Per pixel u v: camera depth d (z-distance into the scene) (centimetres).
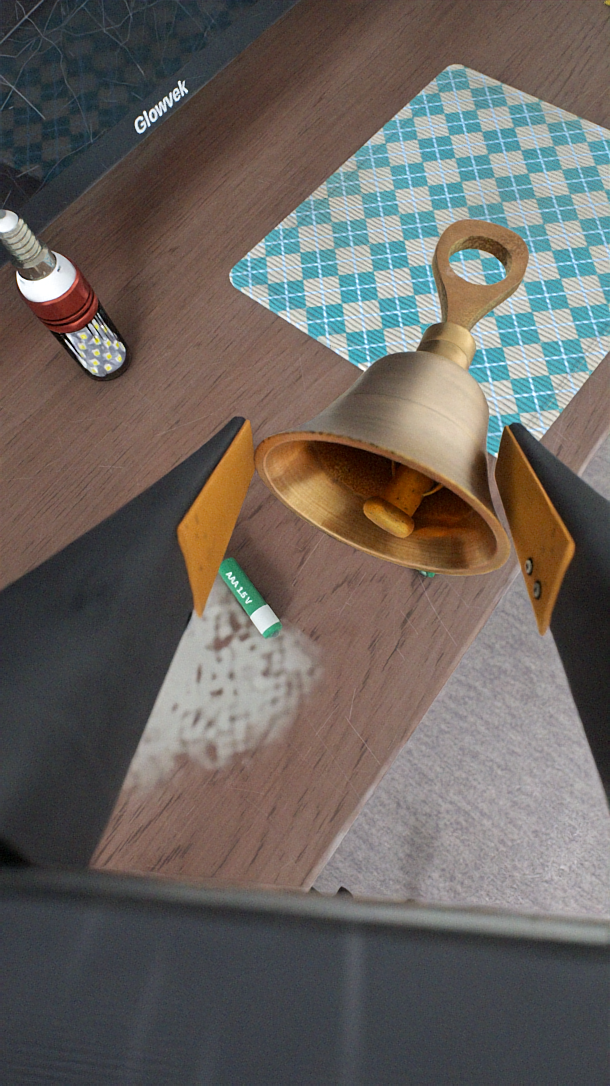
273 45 38.7
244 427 12.3
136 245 33.3
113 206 34.5
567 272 30.2
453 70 36.2
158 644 7.8
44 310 24.3
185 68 26.7
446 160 33.5
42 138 23.1
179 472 10.0
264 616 24.2
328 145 35.0
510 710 103.1
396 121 34.9
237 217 33.5
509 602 109.7
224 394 29.4
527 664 105.6
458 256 31.0
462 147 33.8
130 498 27.7
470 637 24.5
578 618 7.7
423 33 38.1
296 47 38.5
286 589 25.7
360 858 96.7
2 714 5.3
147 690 7.5
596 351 28.4
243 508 27.1
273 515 26.9
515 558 25.5
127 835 22.7
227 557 26.4
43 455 28.9
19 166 22.9
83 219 34.3
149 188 34.8
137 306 31.7
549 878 93.9
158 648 7.8
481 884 94.2
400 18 38.8
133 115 25.9
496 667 105.8
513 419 27.4
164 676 8.2
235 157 35.2
